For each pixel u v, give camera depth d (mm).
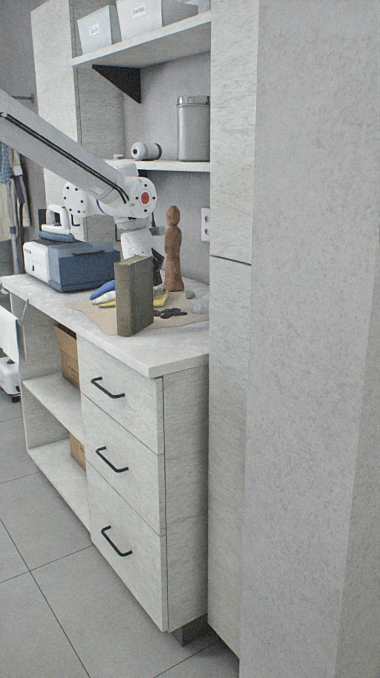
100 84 2331
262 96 508
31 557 1999
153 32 1666
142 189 1375
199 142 1718
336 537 531
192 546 1534
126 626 1706
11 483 2449
